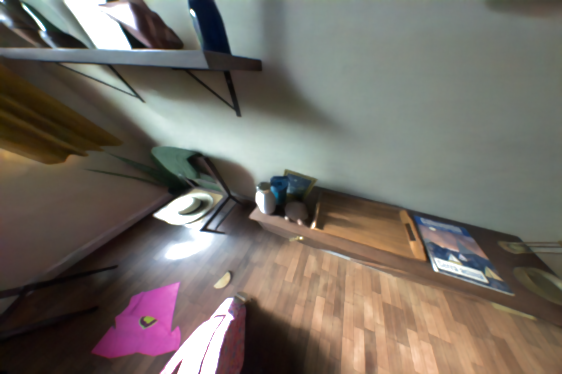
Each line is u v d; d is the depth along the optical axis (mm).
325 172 538
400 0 166
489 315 793
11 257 684
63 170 711
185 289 832
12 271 705
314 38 219
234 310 675
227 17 232
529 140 242
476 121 243
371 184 507
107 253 972
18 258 704
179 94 429
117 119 756
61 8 313
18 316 718
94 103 678
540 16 147
